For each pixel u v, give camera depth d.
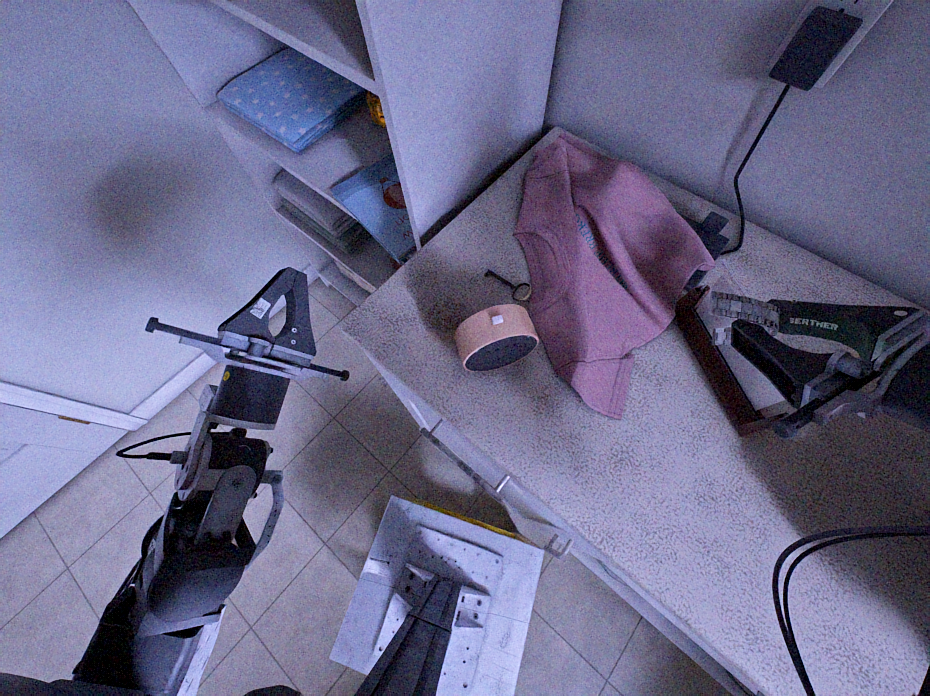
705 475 0.434
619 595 1.138
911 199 0.457
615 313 0.521
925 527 0.230
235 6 0.475
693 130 0.561
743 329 0.303
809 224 0.549
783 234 0.583
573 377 0.458
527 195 0.603
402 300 0.542
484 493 1.266
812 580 0.389
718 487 0.429
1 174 0.766
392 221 0.717
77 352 1.078
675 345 0.503
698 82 0.513
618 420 0.463
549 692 1.047
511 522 1.228
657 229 0.559
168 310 1.216
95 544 1.229
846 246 0.539
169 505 0.318
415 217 0.572
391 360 0.503
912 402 0.218
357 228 1.091
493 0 0.438
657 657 1.074
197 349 1.393
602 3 0.520
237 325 0.322
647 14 0.496
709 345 0.492
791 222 0.563
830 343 0.500
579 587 1.149
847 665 0.360
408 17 0.367
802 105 0.460
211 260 1.229
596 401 0.469
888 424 0.454
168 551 0.275
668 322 0.493
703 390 0.477
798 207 0.543
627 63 0.554
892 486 0.425
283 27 0.449
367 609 0.743
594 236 0.555
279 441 1.355
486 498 1.260
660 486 0.430
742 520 0.414
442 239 0.587
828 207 0.519
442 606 0.558
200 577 0.292
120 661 0.279
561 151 0.621
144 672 0.280
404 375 0.494
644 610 1.034
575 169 0.623
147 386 1.321
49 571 1.199
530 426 0.462
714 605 0.382
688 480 0.432
